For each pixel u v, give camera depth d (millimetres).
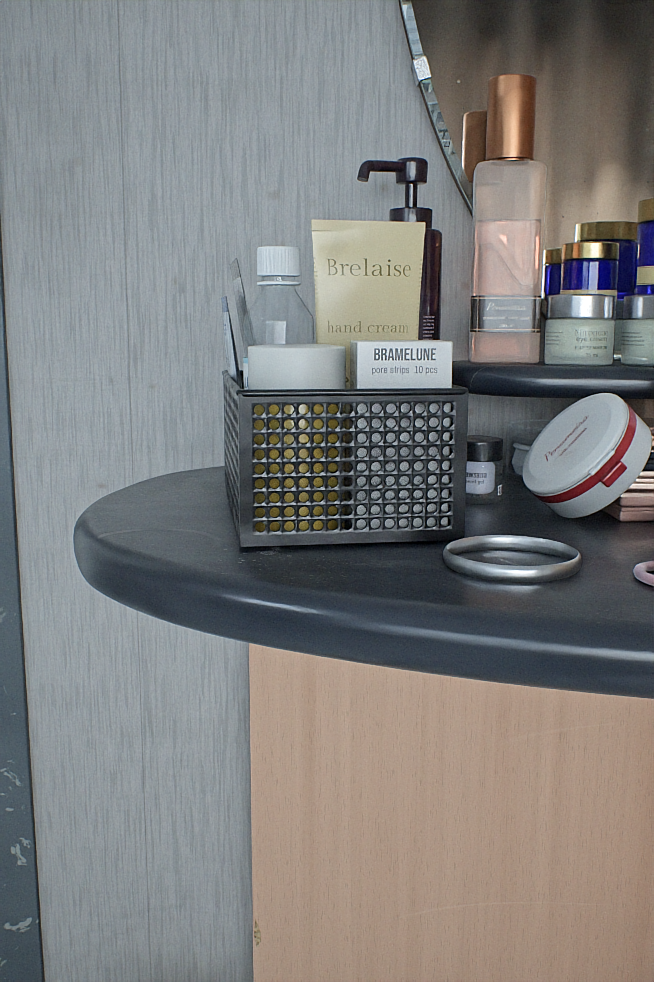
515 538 484
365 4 733
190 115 747
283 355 478
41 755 842
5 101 744
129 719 836
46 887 865
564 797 801
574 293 708
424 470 491
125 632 822
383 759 794
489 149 672
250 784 847
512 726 789
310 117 748
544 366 659
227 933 874
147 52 738
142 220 761
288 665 779
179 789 848
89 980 882
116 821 853
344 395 477
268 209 760
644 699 786
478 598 402
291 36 737
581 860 811
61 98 744
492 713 787
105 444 793
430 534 497
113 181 756
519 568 424
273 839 807
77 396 786
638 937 825
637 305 657
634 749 794
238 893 866
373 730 790
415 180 688
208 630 439
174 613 449
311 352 478
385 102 746
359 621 399
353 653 402
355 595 407
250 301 773
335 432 481
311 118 748
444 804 802
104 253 765
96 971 880
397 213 692
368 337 545
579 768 796
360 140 751
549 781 798
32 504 802
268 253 531
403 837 807
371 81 743
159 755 842
